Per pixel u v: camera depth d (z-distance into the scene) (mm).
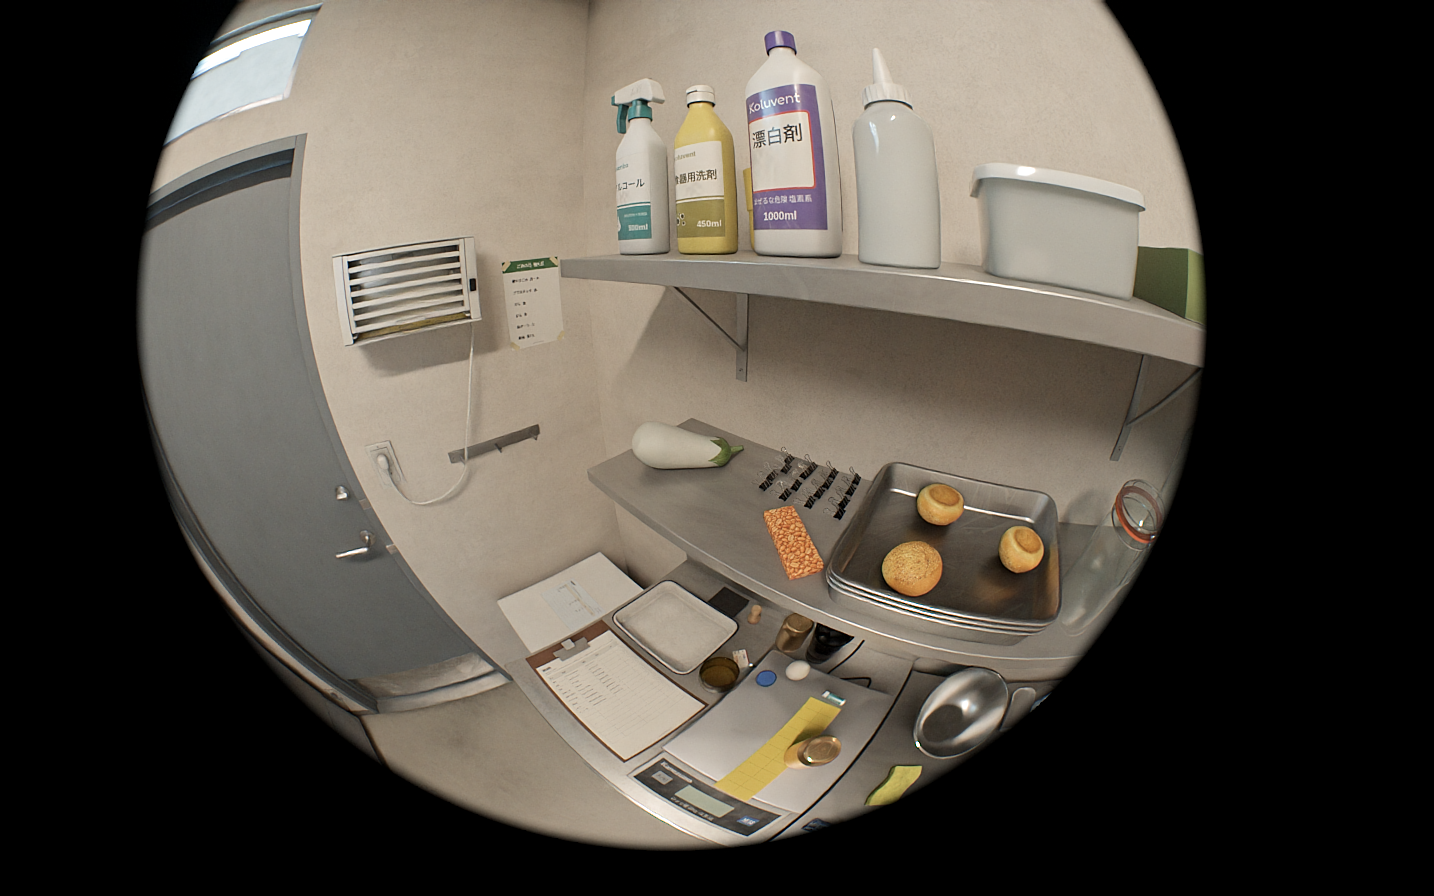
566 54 728
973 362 318
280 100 237
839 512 378
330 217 422
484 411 734
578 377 921
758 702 296
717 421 660
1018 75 177
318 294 425
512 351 777
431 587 588
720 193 354
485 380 732
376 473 521
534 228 777
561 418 893
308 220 383
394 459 558
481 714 484
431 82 511
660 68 596
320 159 372
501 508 770
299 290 388
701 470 526
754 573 311
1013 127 214
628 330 813
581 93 791
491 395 745
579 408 933
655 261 324
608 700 354
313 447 448
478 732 375
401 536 551
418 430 612
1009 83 194
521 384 801
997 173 135
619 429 929
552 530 892
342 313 413
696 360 673
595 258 408
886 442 420
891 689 264
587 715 307
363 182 464
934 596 191
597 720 297
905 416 397
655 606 634
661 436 509
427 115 530
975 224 292
